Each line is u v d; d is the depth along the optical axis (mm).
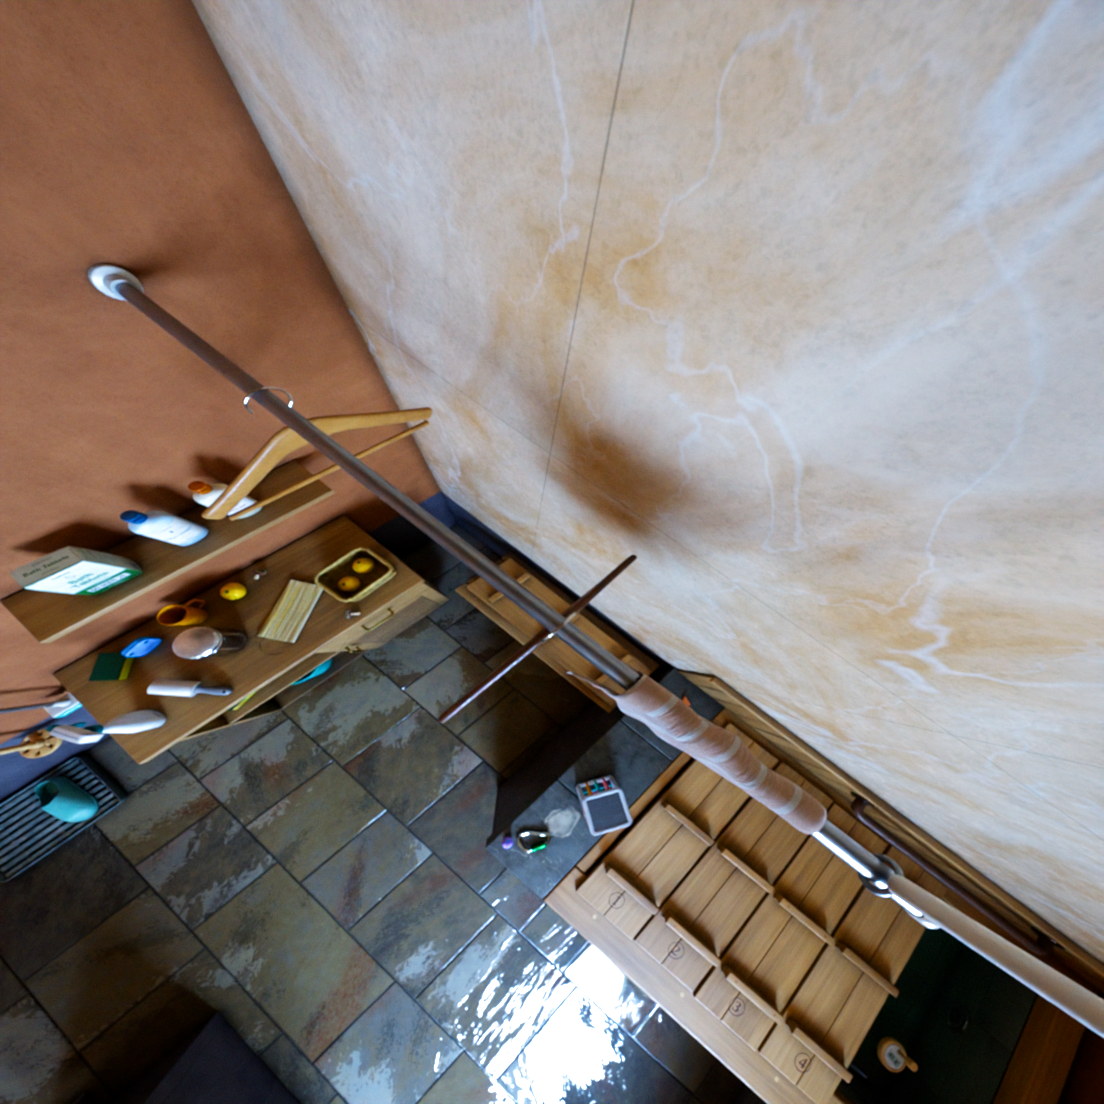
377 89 350
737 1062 1138
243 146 511
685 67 217
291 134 472
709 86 217
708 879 1286
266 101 454
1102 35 143
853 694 719
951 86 171
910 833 1238
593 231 327
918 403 276
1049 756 499
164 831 1574
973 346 234
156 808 1598
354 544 1352
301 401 892
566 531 1039
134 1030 1365
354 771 1723
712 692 1439
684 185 261
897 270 228
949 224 202
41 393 588
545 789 1348
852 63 182
